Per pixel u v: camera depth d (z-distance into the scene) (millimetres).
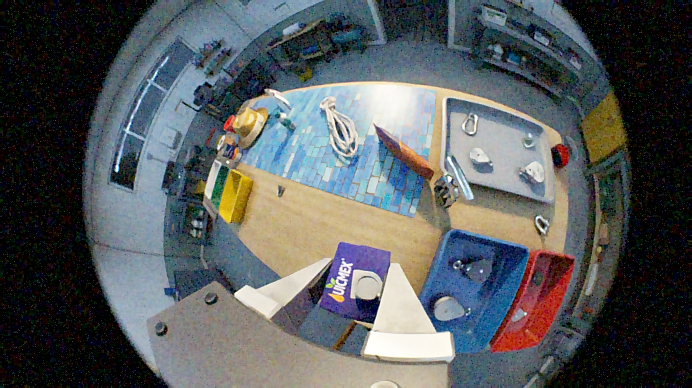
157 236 1109
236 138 776
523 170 260
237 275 1626
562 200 189
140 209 779
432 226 341
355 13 1335
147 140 791
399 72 1560
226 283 1621
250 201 570
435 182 330
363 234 391
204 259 2110
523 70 818
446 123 372
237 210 529
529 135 275
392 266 85
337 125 506
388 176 406
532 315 137
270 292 60
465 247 297
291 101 648
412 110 431
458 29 1056
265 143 626
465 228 311
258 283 1468
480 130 344
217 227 2050
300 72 1994
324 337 1070
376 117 464
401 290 61
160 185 1205
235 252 1727
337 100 541
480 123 347
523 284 161
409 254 342
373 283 72
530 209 246
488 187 311
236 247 1738
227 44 1454
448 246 312
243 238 539
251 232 528
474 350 145
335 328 1075
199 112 1651
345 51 2014
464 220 317
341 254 90
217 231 2028
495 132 325
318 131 527
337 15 1406
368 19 1411
